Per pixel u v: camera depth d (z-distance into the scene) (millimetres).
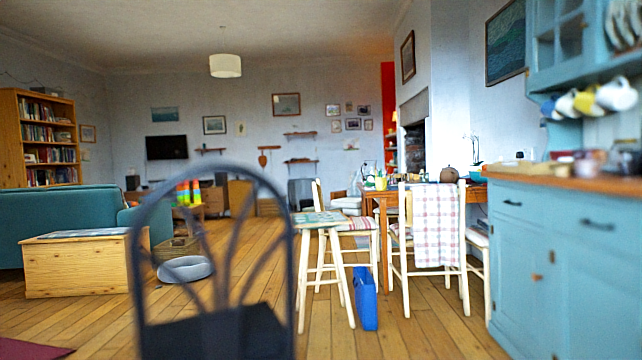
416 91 3929
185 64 6306
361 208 4619
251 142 6495
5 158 4309
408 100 4423
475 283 2708
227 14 4258
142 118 6494
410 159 4910
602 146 1738
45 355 1970
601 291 1160
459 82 3360
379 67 6366
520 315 1664
